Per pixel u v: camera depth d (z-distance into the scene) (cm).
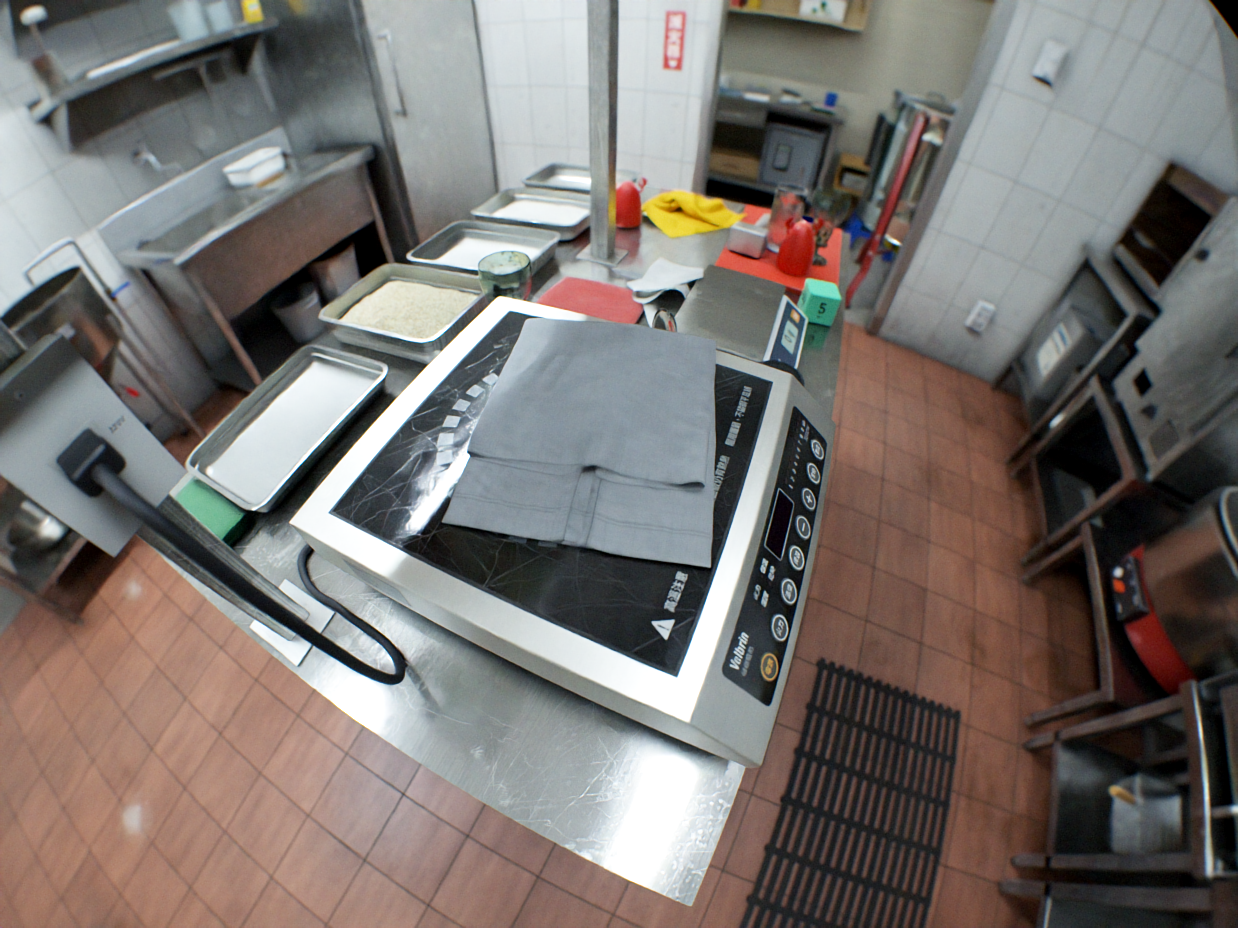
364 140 161.9
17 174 88.8
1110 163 92.3
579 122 185.9
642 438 42.5
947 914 79.3
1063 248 122.8
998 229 134.0
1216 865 35.5
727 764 38.8
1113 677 75.6
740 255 85.6
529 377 47.8
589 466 41.8
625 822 36.7
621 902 91.1
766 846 95.0
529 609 35.0
